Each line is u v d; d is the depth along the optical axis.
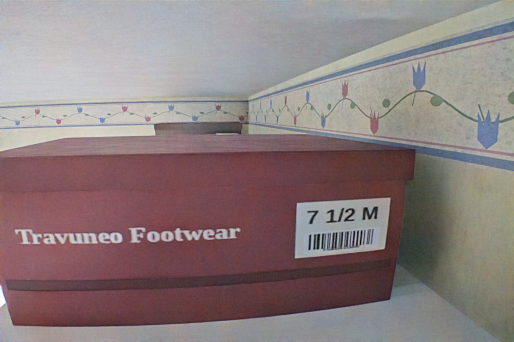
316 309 0.304
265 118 1.384
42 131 1.753
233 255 0.280
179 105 1.826
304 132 0.864
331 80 0.668
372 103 0.507
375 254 0.306
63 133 1.771
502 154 0.268
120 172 0.249
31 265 0.250
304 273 0.295
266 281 0.289
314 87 0.773
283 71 0.809
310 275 0.296
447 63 0.331
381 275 0.311
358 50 0.525
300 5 0.308
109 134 1.805
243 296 0.288
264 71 0.812
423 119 0.383
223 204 0.271
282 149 0.281
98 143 0.353
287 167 0.272
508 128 0.260
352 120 0.581
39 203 0.244
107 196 0.254
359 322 0.282
